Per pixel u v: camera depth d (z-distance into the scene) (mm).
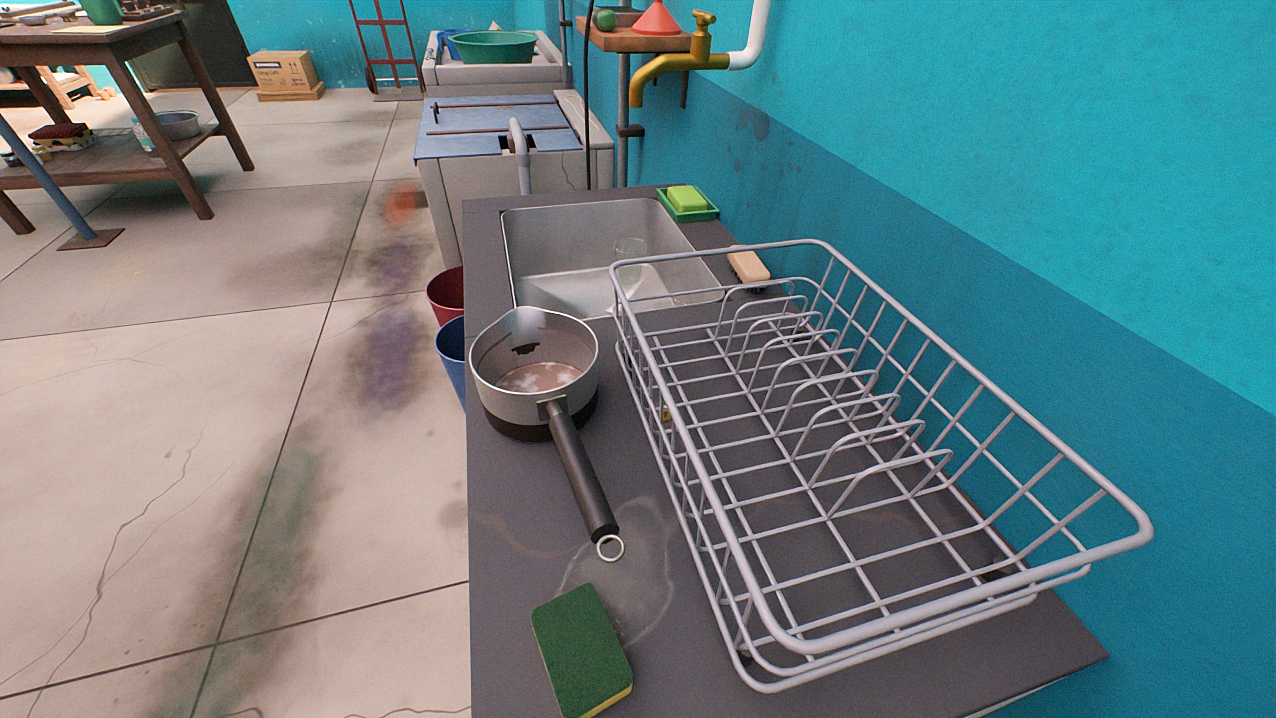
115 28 1916
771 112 653
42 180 1983
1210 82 256
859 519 418
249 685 931
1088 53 305
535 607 355
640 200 918
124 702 905
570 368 548
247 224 2345
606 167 1550
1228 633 283
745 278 662
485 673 322
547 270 962
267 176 2794
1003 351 389
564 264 964
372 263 2112
